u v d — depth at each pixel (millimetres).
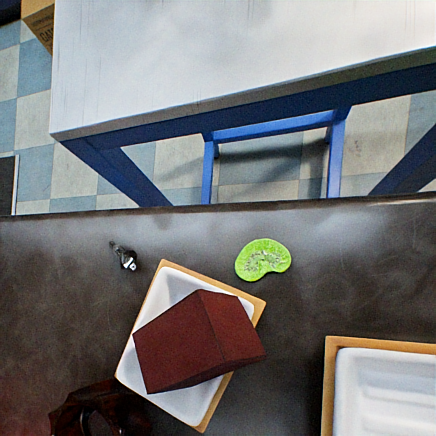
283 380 241
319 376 230
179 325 181
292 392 238
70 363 328
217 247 264
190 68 249
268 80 224
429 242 206
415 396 187
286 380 240
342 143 842
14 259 365
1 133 1598
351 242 223
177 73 254
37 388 347
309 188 995
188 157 1168
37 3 1209
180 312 181
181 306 181
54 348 337
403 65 201
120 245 295
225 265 261
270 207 248
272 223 246
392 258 213
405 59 196
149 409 288
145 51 267
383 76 213
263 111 255
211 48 242
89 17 292
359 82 219
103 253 313
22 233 360
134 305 297
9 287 368
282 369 241
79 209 1378
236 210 259
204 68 244
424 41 188
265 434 246
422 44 188
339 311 226
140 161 1254
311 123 874
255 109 253
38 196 1483
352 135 949
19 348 359
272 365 244
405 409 192
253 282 252
